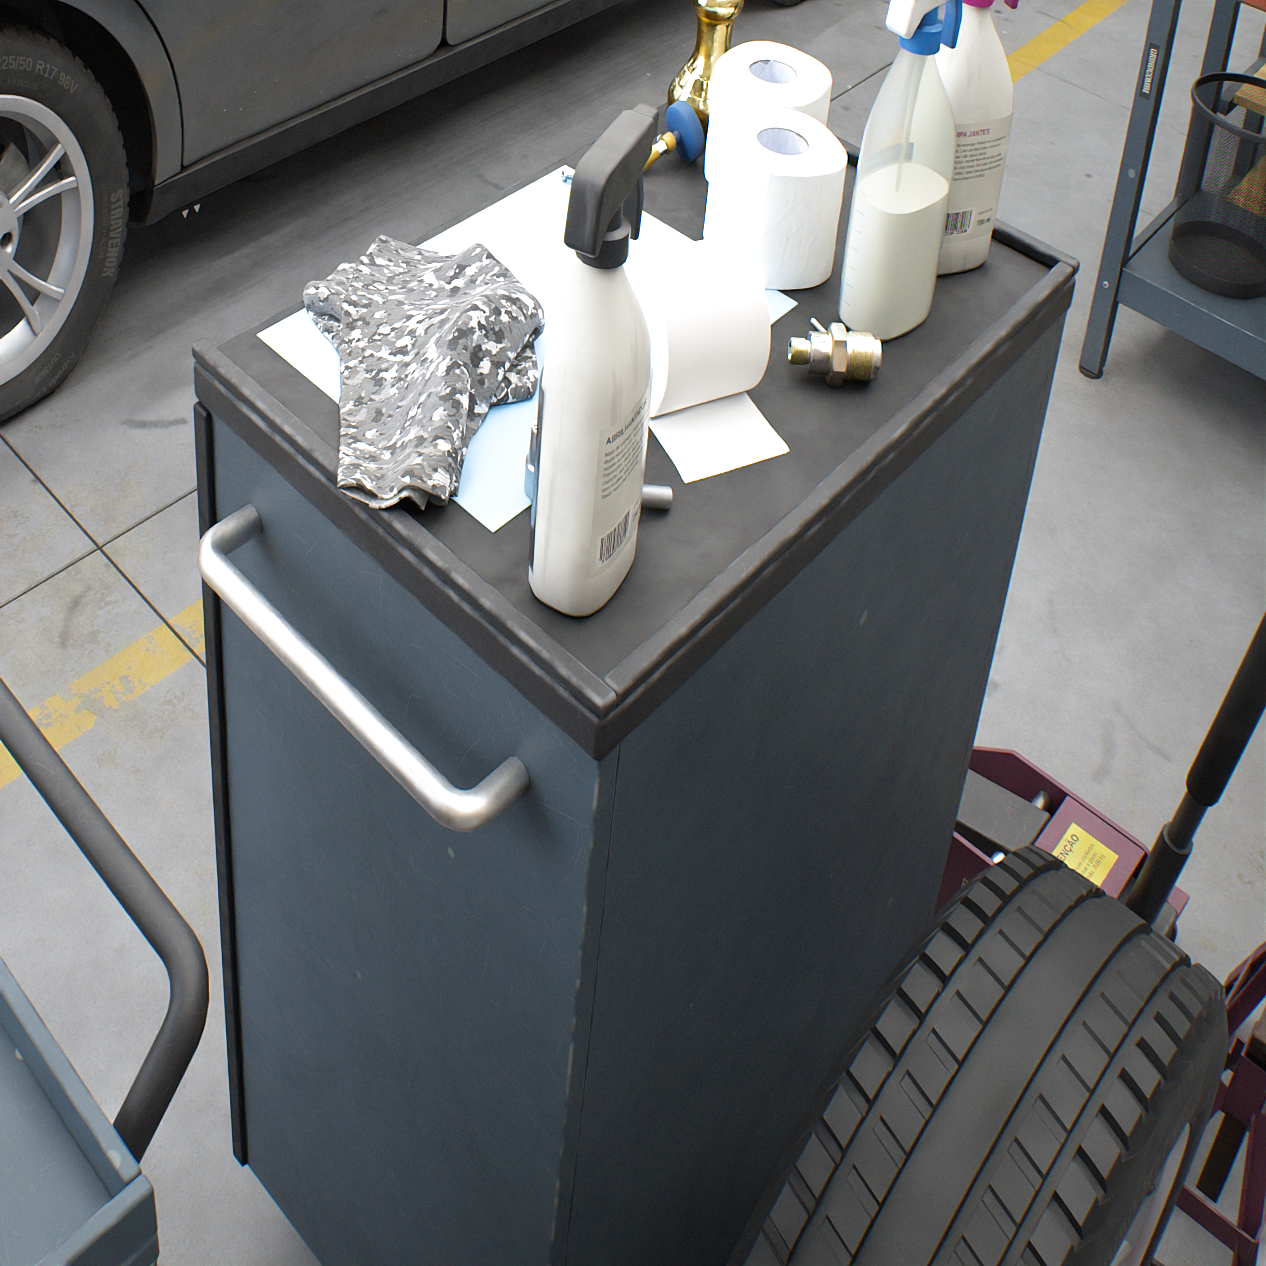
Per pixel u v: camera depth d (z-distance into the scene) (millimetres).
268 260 3354
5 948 1992
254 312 3194
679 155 1533
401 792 1167
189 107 2963
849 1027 1588
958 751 1565
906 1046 1065
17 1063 903
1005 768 2086
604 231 925
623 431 979
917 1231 985
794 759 1220
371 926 1260
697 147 1502
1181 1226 1709
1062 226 3573
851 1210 1009
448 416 1129
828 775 1291
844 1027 1574
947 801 1593
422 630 1089
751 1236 1045
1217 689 2406
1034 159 3833
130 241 3397
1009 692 2403
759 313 1179
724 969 1252
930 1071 1044
